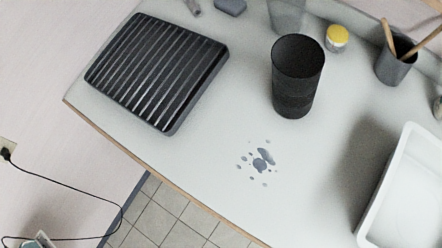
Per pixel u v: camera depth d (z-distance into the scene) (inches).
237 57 28.86
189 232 58.41
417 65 23.83
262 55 28.40
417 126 18.15
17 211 32.57
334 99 25.39
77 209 46.18
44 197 37.11
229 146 25.91
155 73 29.99
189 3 32.56
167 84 29.20
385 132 23.30
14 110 26.45
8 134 26.91
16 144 28.49
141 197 63.02
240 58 28.75
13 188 30.57
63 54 29.42
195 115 27.58
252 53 28.69
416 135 18.41
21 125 28.32
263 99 26.78
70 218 45.31
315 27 28.41
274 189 23.86
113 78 31.02
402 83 24.38
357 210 21.69
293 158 24.41
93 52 33.58
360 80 25.46
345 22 26.70
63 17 26.55
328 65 26.65
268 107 26.42
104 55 31.89
